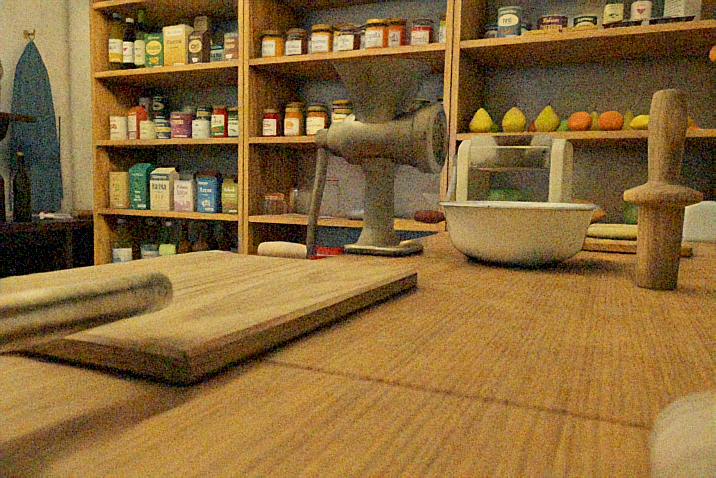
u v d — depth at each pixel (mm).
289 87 2549
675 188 509
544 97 2184
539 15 2169
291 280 436
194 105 2875
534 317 402
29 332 206
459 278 569
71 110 3236
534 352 315
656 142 521
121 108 2774
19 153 2507
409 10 2377
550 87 2172
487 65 2182
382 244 758
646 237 528
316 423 215
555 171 1124
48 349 281
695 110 1983
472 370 281
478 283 541
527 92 2208
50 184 3091
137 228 2910
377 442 200
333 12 2520
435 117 731
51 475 173
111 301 238
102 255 2726
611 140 1827
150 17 2718
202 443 196
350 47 2140
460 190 1205
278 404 232
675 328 379
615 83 2080
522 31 2052
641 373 283
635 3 1906
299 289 399
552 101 2173
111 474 174
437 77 2350
